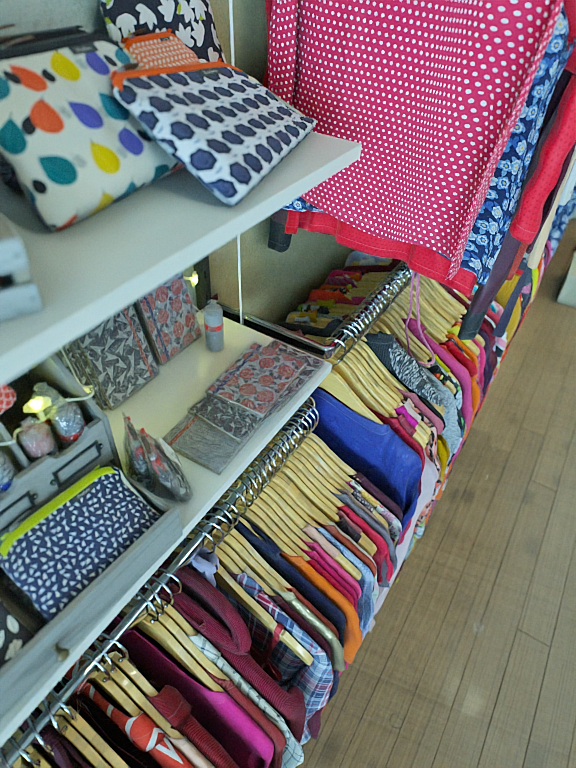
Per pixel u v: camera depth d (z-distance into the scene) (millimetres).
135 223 468
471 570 1941
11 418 684
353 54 732
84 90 478
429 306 1257
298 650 837
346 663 1166
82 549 564
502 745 1533
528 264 1073
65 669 544
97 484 609
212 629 771
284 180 556
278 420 805
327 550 939
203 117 518
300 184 563
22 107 425
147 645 795
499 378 2761
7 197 498
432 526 2074
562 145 640
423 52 679
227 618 774
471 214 686
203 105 541
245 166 505
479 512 2132
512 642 1754
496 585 1901
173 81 541
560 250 3870
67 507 581
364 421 1024
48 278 395
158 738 685
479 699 1621
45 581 534
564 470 2314
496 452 2376
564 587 1907
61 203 427
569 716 1597
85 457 612
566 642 1761
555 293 3417
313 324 1210
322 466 1024
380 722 1564
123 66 508
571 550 2019
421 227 822
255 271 1173
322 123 812
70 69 478
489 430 2476
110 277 400
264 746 750
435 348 1191
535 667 1697
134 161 482
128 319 797
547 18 582
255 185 530
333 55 746
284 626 841
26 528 553
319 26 733
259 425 783
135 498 620
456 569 1941
